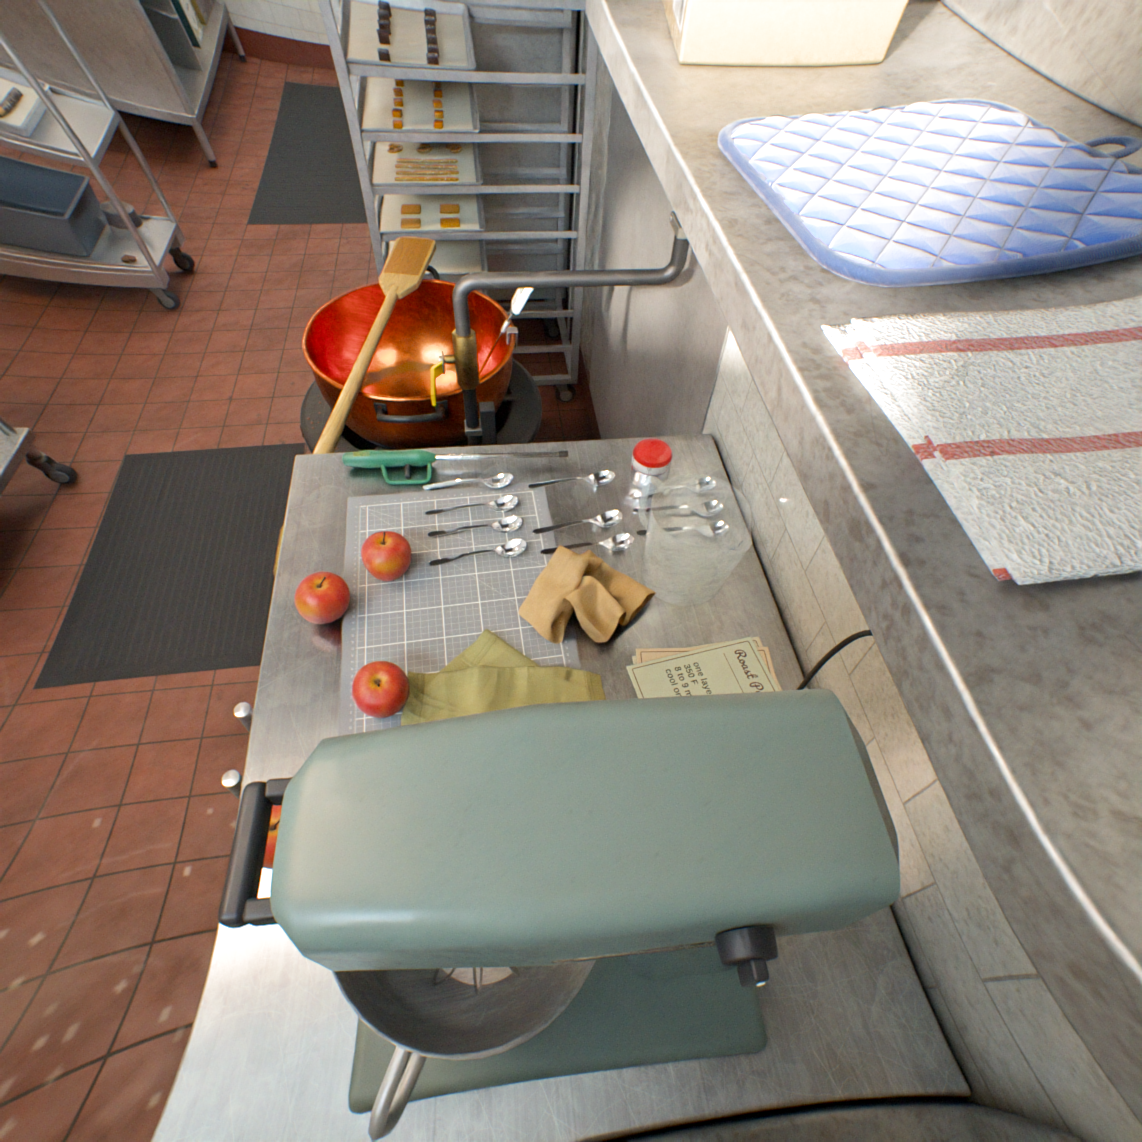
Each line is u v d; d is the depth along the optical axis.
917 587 0.208
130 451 2.298
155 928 1.444
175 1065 1.325
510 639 0.881
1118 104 0.428
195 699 1.761
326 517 0.994
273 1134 0.584
